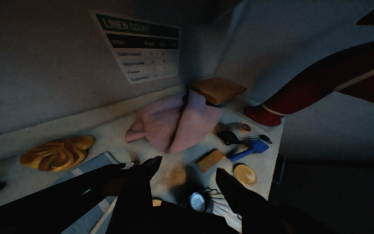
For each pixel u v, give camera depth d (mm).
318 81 233
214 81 531
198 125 289
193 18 289
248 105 581
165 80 421
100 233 164
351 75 184
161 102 315
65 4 144
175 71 418
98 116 322
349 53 186
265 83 533
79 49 188
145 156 282
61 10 146
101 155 268
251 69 531
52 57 175
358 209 381
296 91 295
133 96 372
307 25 333
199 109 300
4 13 123
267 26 392
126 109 383
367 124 396
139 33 231
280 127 450
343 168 513
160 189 226
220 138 363
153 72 346
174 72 418
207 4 283
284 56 418
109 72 254
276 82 498
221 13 299
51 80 196
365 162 483
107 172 52
